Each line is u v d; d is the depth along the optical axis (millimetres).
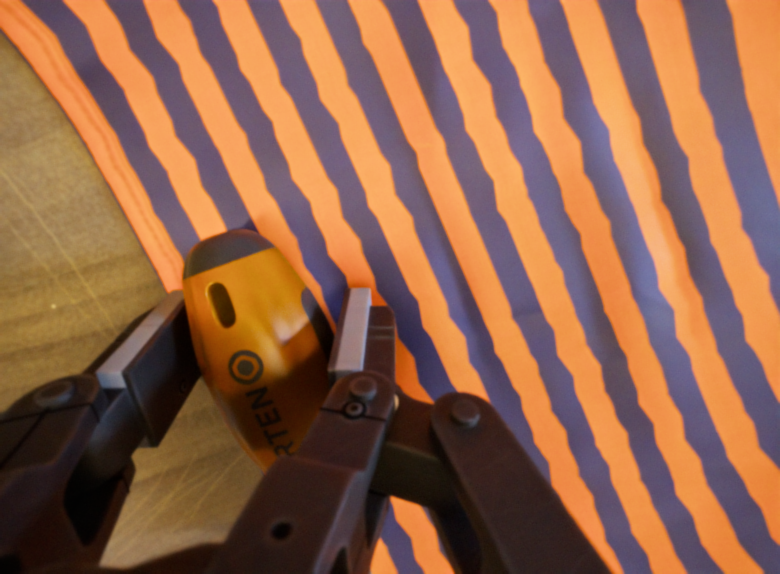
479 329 131
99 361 98
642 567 142
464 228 126
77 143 127
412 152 123
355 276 129
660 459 136
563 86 118
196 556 58
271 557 51
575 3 115
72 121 125
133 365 90
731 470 135
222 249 103
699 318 128
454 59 118
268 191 126
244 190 126
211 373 104
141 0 119
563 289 128
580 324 129
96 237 132
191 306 106
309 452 69
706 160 120
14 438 74
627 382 132
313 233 128
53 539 69
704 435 134
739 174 120
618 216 123
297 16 118
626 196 122
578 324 129
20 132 127
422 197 125
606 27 115
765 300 126
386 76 119
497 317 130
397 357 133
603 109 119
